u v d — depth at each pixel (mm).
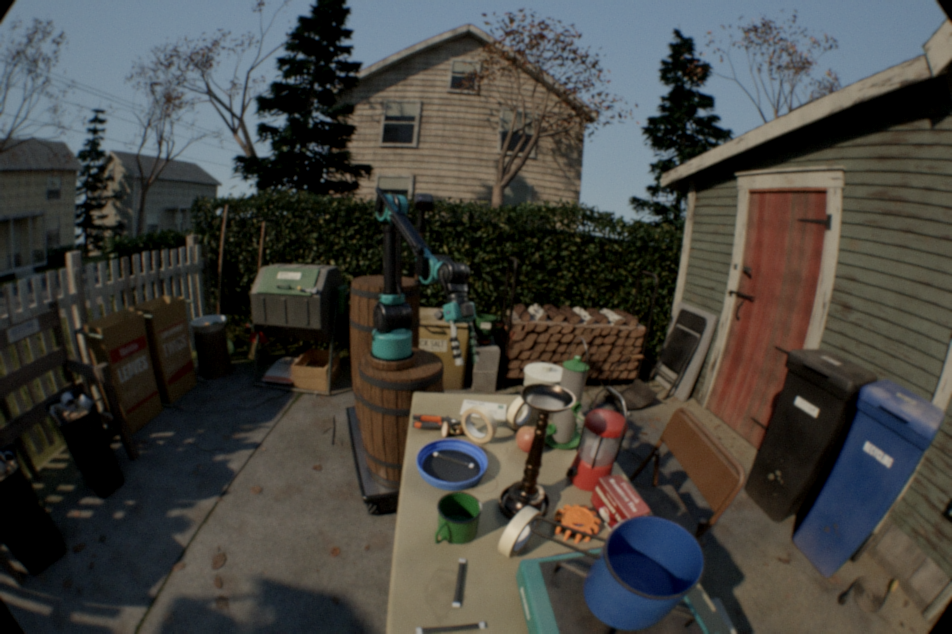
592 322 2691
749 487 1366
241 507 1162
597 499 656
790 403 1189
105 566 468
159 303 1886
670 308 3304
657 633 281
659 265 3244
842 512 676
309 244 2937
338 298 2459
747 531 1113
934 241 490
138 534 730
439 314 1006
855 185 1018
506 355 2703
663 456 1877
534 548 552
